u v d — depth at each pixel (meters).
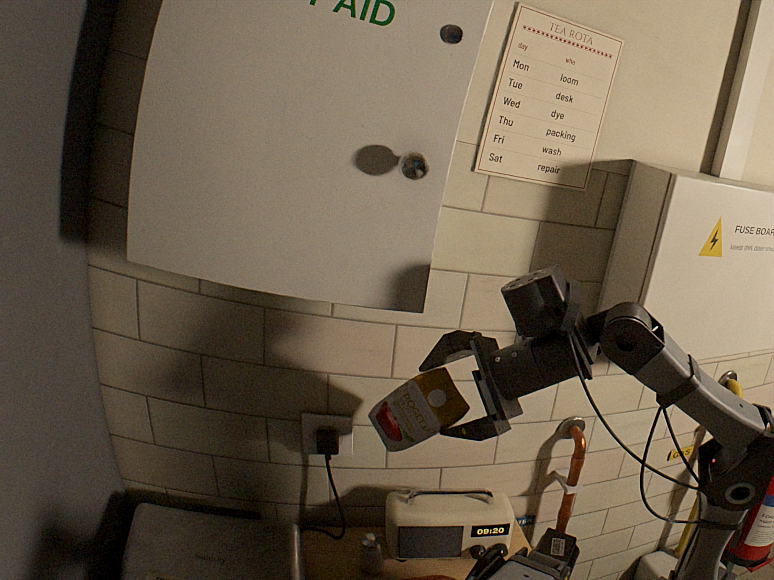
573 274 0.769
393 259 0.465
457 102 0.499
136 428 0.328
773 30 0.950
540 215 0.727
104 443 0.271
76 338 0.265
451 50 0.490
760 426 0.480
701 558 0.461
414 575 0.481
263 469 0.451
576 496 0.802
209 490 0.386
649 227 0.733
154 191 0.303
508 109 0.680
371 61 0.440
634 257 0.745
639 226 0.754
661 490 0.942
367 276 0.447
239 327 0.456
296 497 0.477
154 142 0.303
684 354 0.521
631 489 0.887
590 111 0.759
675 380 0.476
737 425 0.475
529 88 0.696
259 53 0.369
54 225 0.245
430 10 0.472
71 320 0.260
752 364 1.071
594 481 0.826
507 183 0.692
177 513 0.286
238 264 0.360
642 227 0.747
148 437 0.338
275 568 0.310
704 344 0.783
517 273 0.710
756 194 0.819
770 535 0.970
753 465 0.461
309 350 0.517
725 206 0.778
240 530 0.332
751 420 0.482
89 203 0.324
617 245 0.791
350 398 0.550
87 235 0.319
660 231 0.709
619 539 0.881
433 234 0.492
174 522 0.270
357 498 0.541
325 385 0.528
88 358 0.285
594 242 0.789
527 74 0.692
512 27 0.672
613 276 0.778
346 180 0.432
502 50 0.671
